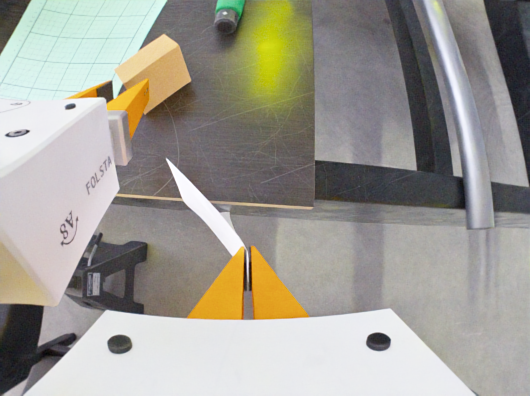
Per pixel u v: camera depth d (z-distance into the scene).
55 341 0.638
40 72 0.308
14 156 0.063
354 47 1.052
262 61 0.332
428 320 0.838
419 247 0.892
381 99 1.004
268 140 0.309
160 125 0.304
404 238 0.894
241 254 0.174
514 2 0.631
